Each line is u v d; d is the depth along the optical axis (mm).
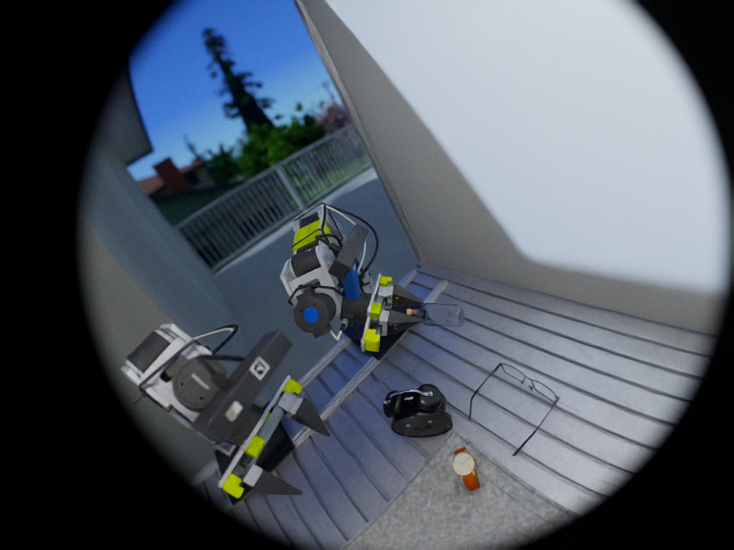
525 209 627
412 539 406
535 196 589
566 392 522
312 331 433
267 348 299
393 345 805
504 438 501
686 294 465
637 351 519
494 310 770
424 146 724
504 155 582
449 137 652
